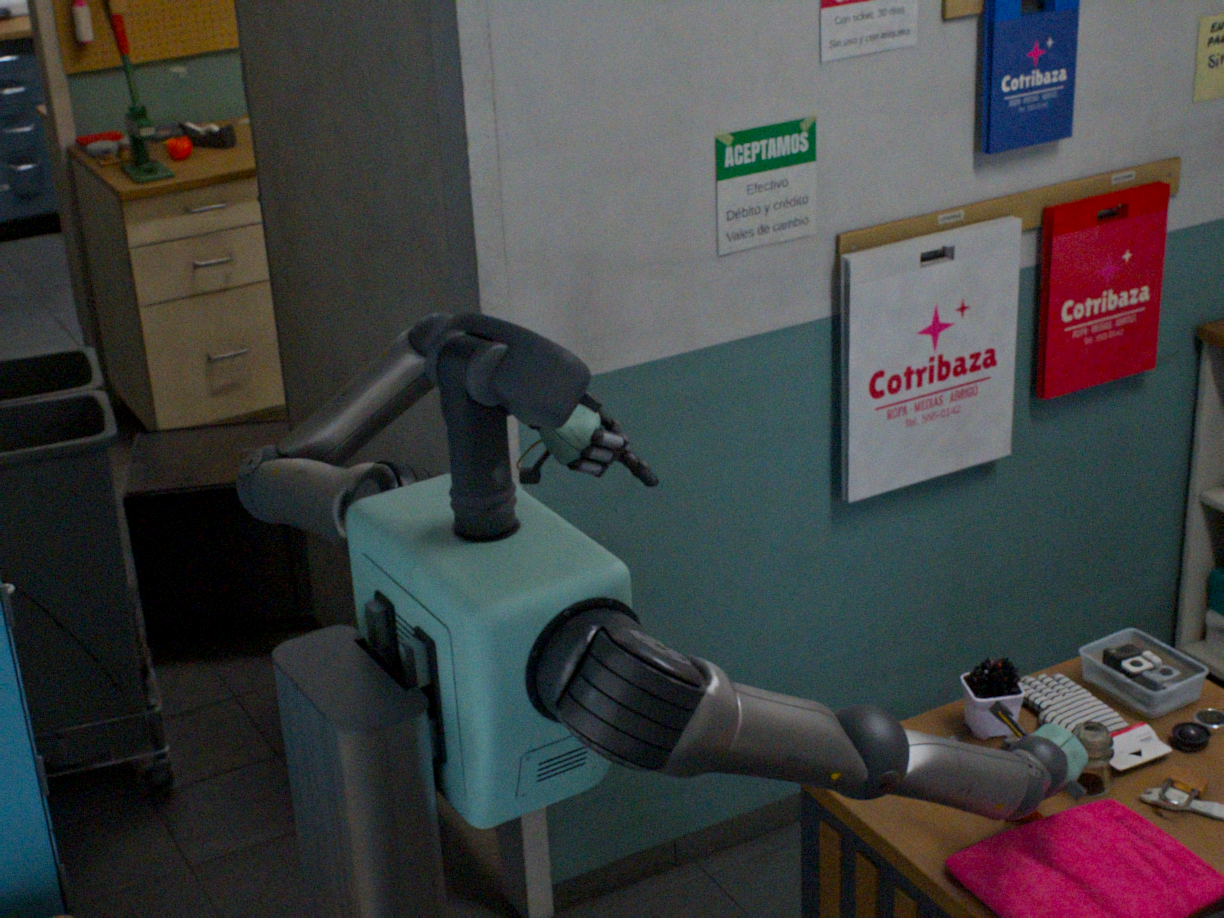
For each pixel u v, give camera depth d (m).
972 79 3.578
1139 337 3.962
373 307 3.763
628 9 3.174
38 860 2.147
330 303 3.994
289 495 2.287
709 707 1.766
